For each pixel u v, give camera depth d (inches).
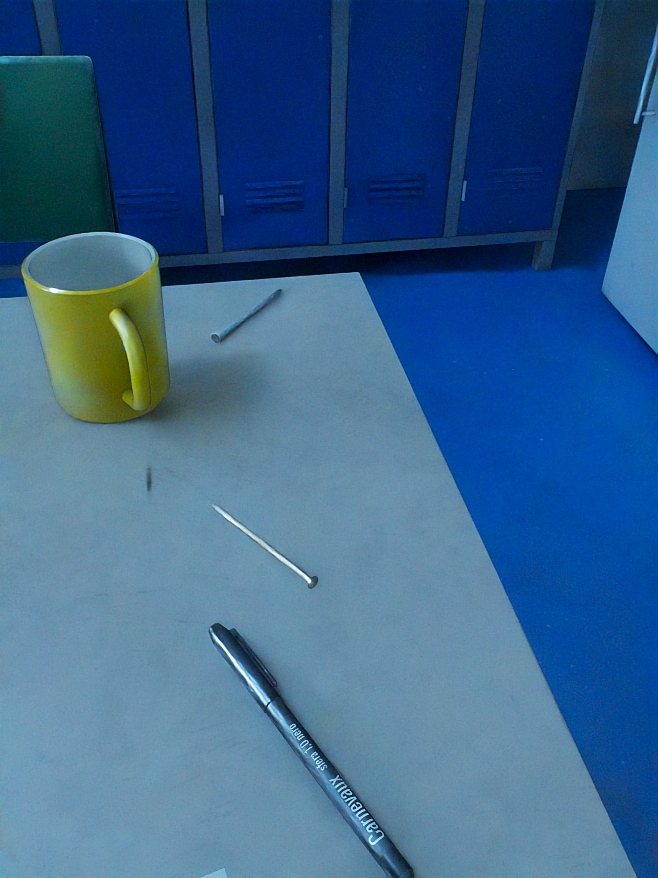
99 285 21.80
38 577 17.17
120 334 18.78
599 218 100.82
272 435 20.93
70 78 35.61
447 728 14.71
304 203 79.99
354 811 13.17
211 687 15.25
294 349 23.98
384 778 13.96
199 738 14.45
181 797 13.63
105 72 69.48
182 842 13.07
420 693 15.25
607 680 50.04
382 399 22.21
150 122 72.64
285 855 12.96
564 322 81.92
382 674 15.54
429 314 82.53
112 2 66.43
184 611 16.58
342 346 24.16
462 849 13.09
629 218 76.60
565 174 83.48
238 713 14.85
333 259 91.09
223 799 13.62
